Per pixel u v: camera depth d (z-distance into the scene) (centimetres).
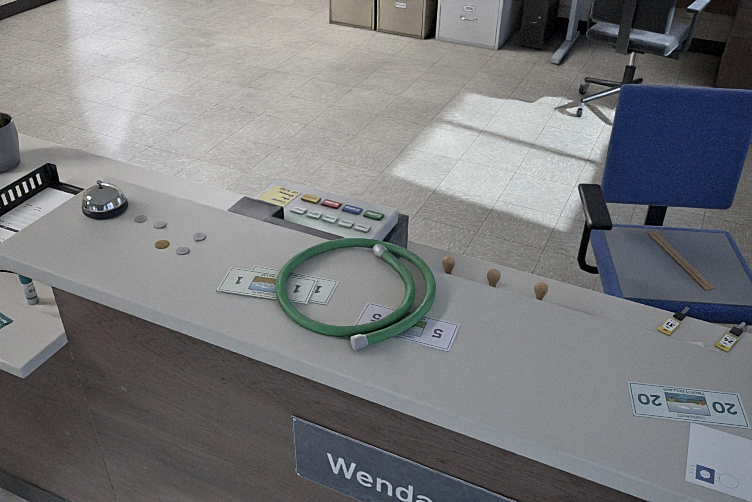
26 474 203.1
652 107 225.0
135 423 161.3
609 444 97.0
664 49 388.0
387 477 131.6
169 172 368.3
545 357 110.4
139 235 134.8
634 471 93.6
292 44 520.2
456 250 317.4
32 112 422.1
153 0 597.5
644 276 221.0
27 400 178.3
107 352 150.6
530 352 111.2
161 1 595.7
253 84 460.8
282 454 142.8
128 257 129.2
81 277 124.3
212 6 587.4
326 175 368.7
